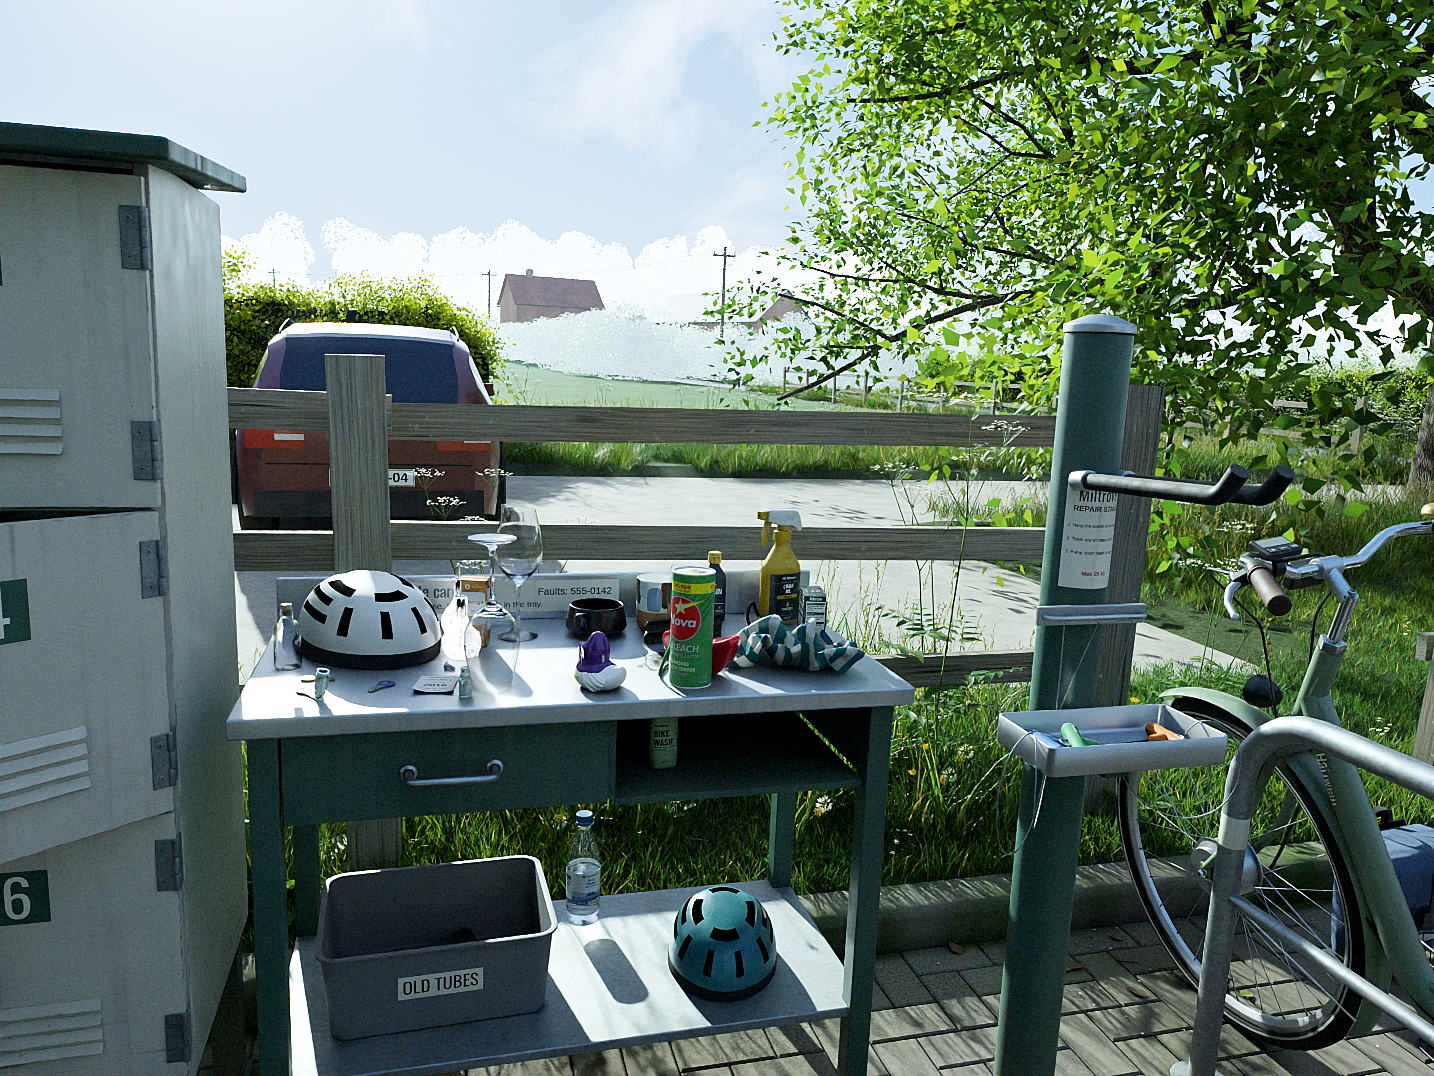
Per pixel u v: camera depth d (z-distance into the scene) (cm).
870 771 167.6
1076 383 154.8
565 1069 199.3
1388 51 486.2
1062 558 158.9
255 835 143.2
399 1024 163.6
